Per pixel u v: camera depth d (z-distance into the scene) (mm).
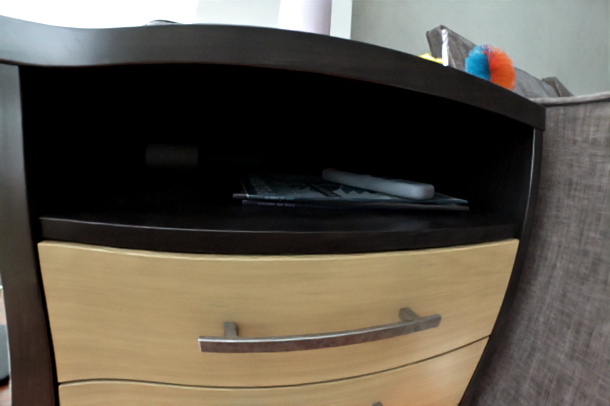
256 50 208
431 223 307
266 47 209
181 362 231
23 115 167
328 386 276
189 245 227
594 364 282
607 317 273
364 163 715
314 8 423
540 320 351
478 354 342
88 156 293
